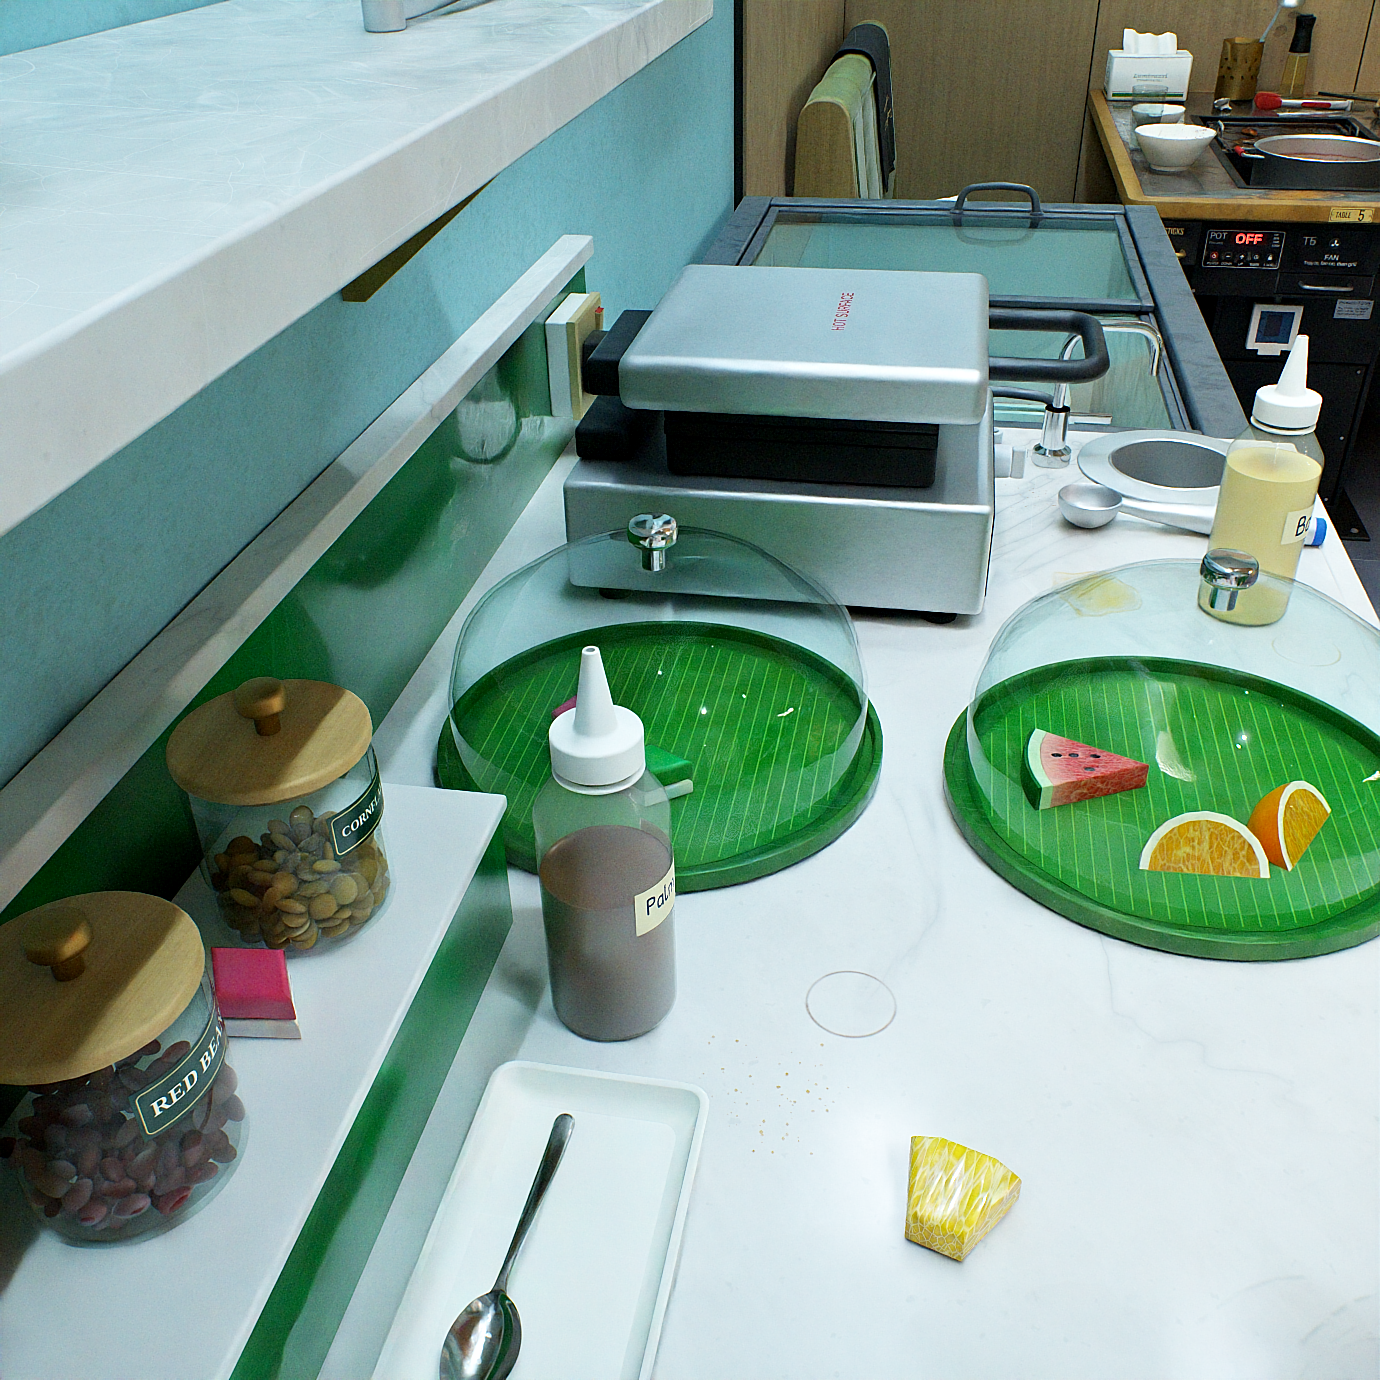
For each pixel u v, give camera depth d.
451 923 0.609
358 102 0.397
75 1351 0.426
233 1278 0.446
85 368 0.226
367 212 0.330
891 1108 0.603
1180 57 3.344
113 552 0.601
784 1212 0.559
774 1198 0.564
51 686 0.566
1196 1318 0.515
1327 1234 0.544
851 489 0.926
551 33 0.521
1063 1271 0.533
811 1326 0.516
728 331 0.930
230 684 0.674
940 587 0.934
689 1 0.683
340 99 0.403
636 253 1.550
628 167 1.478
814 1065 0.624
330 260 0.312
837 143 2.608
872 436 0.909
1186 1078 0.613
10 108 0.403
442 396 0.902
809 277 1.036
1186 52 3.403
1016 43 3.564
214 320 0.265
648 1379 0.482
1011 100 3.640
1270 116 3.199
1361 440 3.441
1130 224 1.973
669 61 1.637
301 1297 0.481
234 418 0.695
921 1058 0.626
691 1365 0.504
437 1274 0.529
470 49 0.488
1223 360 2.860
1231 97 3.387
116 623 0.608
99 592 0.593
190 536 0.663
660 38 0.626
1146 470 1.241
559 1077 0.603
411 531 0.893
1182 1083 0.611
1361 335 2.783
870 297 0.989
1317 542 1.042
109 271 0.248
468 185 0.396
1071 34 3.528
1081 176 3.709
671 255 1.744
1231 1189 0.563
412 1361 0.501
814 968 0.677
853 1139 0.589
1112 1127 0.591
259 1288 0.443
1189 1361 0.501
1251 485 0.898
